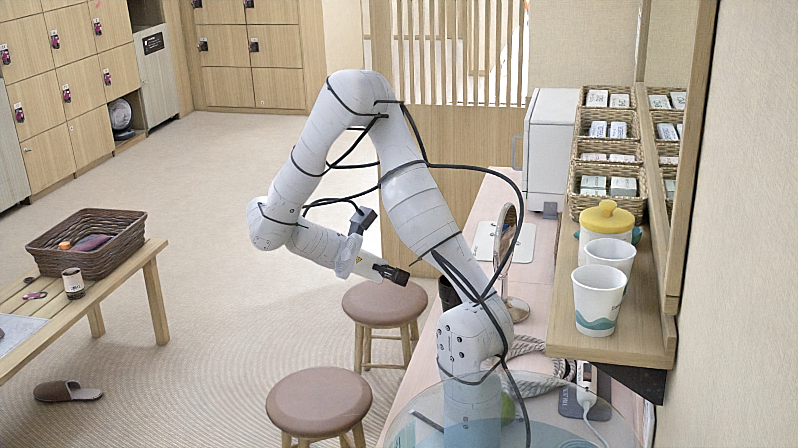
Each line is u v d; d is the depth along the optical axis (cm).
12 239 425.0
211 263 389.1
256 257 393.6
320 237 145.6
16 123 452.5
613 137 165.3
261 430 268.0
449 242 117.9
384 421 270.2
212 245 408.7
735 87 72.0
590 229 118.4
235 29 616.2
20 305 266.7
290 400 218.0
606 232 117.1
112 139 544.6
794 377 46.5
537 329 173.8
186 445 262.2
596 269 107.5
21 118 458.4
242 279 372.0
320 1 638.9
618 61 253.2
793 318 47.5
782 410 48.6
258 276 374.3
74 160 505.8
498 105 324.5
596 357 103.0
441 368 118.9
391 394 284.3
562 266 124.4
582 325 105.3
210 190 483.4
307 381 226.1
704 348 79.5
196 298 356.3
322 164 129.1
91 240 296.2
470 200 344.8
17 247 415.1
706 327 79.1
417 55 836.3
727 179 72.9
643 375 108.5
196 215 447.1
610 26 249.4
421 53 323.6
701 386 79.8
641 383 109.1
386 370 298.4
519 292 189.6
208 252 401.0
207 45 627.4
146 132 589.4
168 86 612.0
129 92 564.4
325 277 370.8
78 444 264.6
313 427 208.2
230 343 320.0
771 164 55.9
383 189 121.6
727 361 67.1
